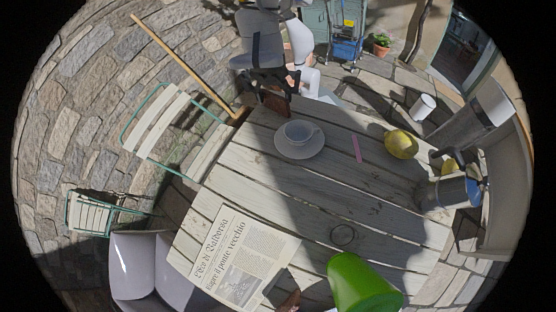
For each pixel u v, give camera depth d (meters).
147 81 0.661
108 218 0.743
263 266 0.279
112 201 0.771
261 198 0.342
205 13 0.589
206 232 0.336
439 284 0.424
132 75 0.543
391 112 1.086
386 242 0.249
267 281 0.264
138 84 0.621
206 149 0.741
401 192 0.278
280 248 0.288
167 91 0.554
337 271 0.170
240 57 0.197
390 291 0.076
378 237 0.258
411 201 0.264
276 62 0.190
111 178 0.719
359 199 0.298
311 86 0.625
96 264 0.551
